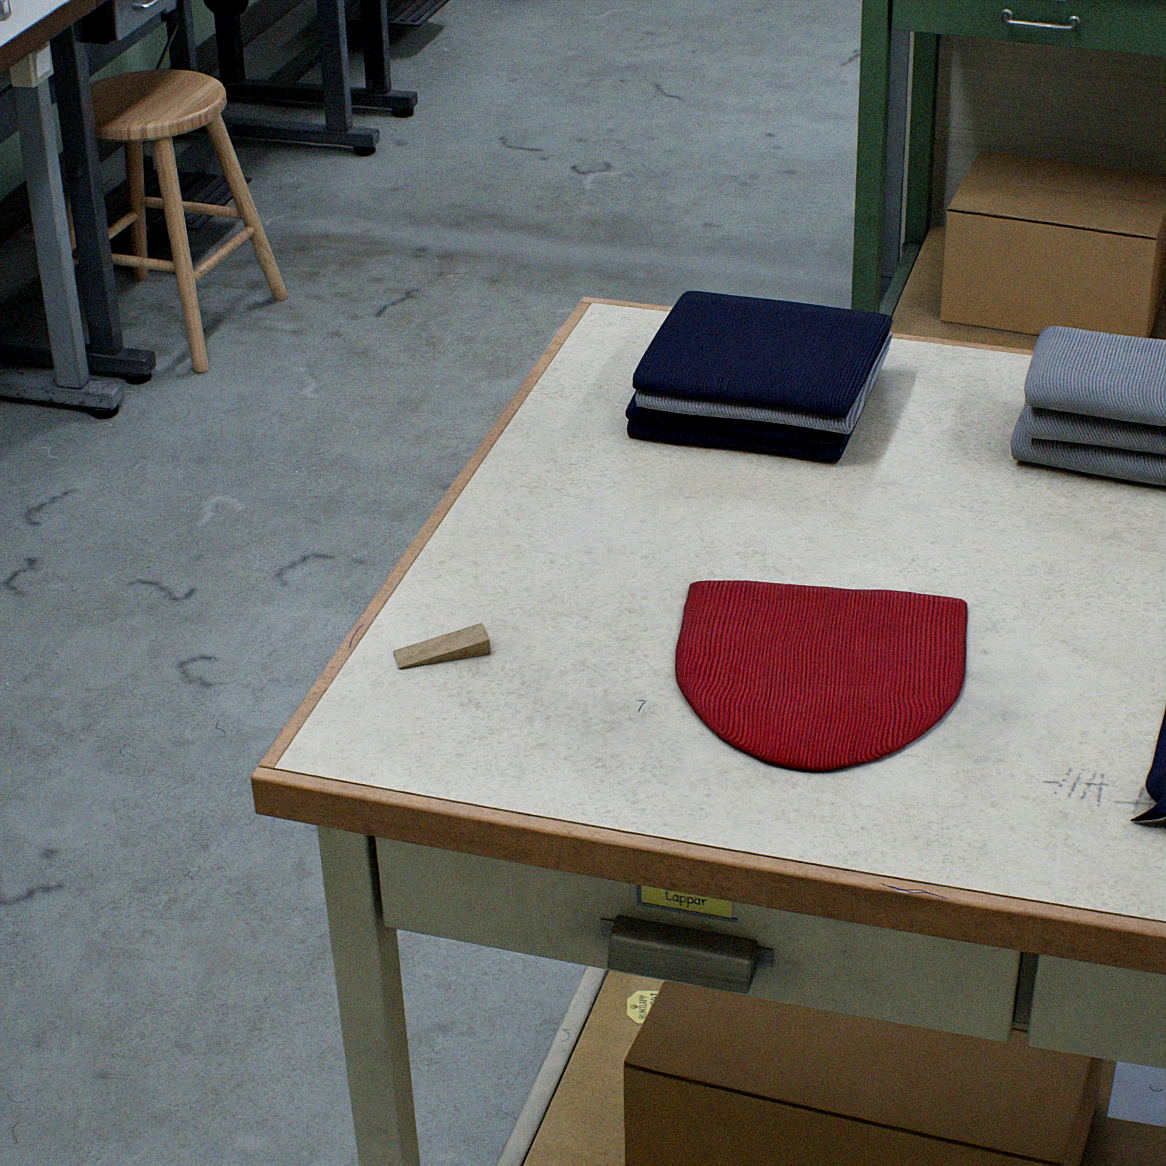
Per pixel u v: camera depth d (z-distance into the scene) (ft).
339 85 15.684
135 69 16.318
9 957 8.970
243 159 15.932
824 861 4.960
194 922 9.143
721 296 6.886
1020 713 5.399
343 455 12.327
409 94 16.469
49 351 13.148
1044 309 12.045
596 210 15.010
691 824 5.079
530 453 6.494
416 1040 8.556
